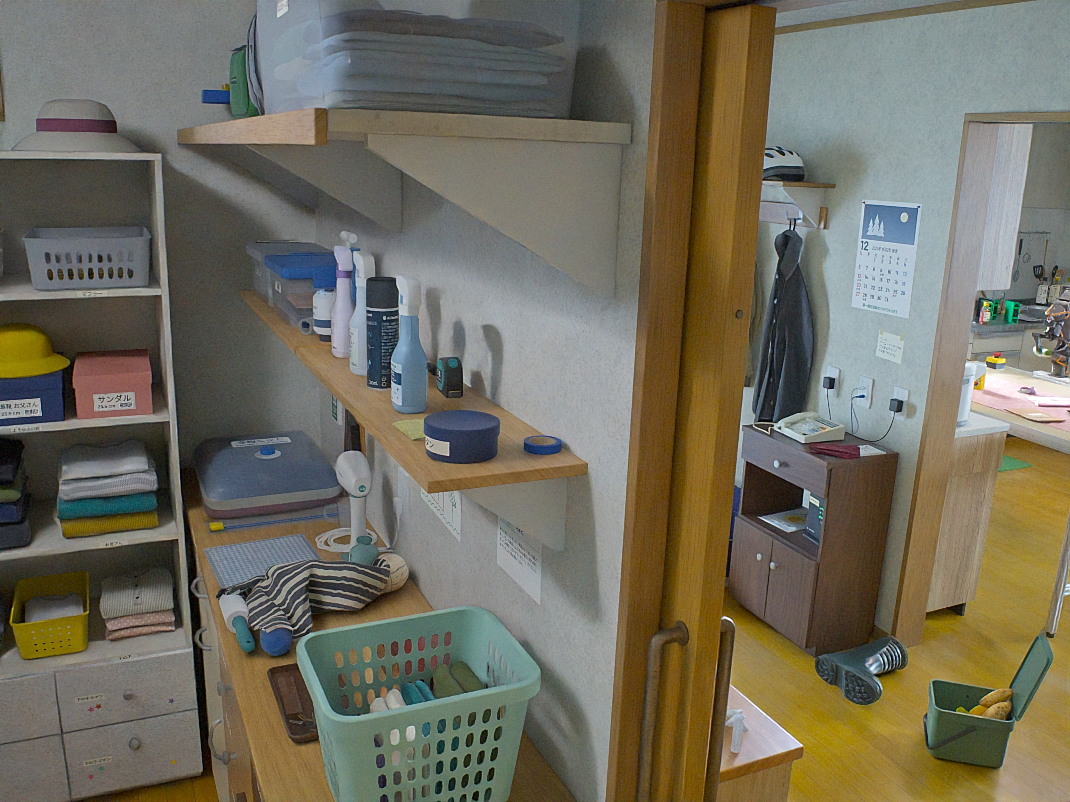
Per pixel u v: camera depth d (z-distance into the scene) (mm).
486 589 1745
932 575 3747
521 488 1367
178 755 2639
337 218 2597
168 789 2676
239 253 2788
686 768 1246
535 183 1139
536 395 1475
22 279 2428
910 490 3483
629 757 1303
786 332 3936
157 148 2620
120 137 2330
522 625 1599
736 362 1112
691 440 1174
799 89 3860
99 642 2578
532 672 1385
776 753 1579
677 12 1052
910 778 2846
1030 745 3022
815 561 3434
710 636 1204
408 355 1516
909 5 3240
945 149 3213
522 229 1147
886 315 3528
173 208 2678
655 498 1208
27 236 2294
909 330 3430
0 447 2488
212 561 2222
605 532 1300
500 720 1354
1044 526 4950
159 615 2620
